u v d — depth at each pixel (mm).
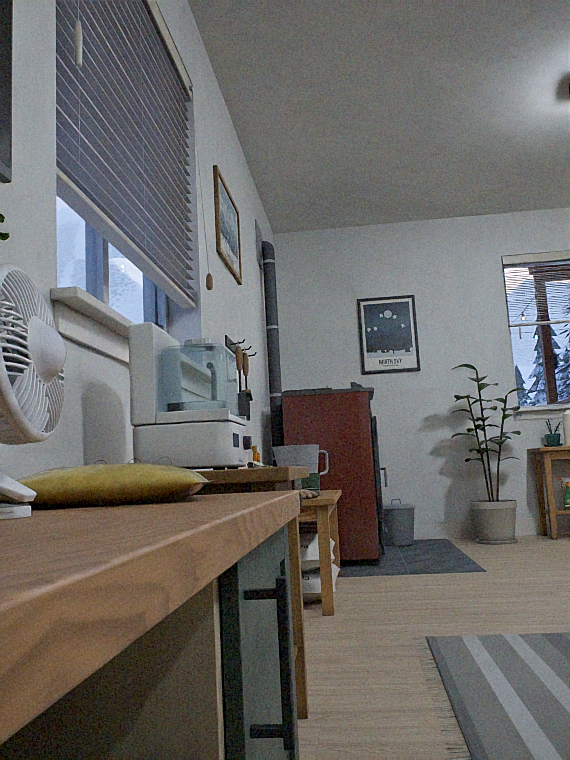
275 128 3617
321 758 1254
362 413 3717
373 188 4466
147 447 1259
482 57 3081
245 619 641
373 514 3639
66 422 1261
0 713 173
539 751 1222
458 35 2913
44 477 807
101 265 1875
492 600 2584
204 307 2540
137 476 808
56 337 658
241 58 2991
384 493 4853
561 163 4241
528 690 1546
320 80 3194
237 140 3673
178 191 2326
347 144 3840
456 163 4160
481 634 2087
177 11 2423
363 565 3654
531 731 1314
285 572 988
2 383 583
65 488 794
